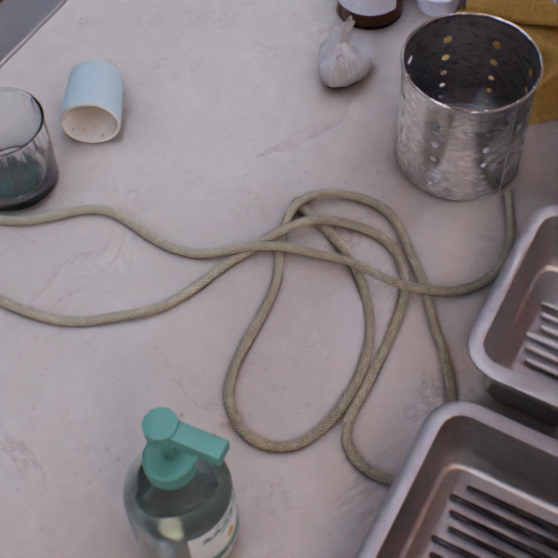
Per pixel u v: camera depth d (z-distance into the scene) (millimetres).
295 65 1082
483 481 801
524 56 943
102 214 964
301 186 983
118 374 862
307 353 873
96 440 826
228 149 1012
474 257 931
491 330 822
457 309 898
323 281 917
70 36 1111
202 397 849
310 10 1133
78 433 830
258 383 856
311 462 813
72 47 1101
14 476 808
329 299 905
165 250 939
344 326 889
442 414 768
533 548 762
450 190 959
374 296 907
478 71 998
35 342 881
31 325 892
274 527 782
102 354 874
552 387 850
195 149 1012
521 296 894
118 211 956
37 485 804
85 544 775
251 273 923
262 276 921
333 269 925
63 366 867
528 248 859
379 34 1109
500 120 889
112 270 926
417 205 968
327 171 994
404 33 1110
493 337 838
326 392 851
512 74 973
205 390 852
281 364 867
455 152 918
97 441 826
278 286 907
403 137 958
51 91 1061
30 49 1099
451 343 878
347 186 982
